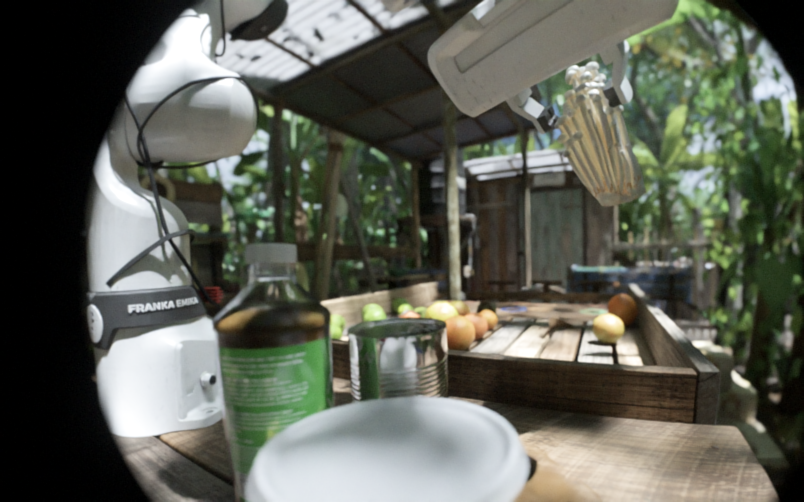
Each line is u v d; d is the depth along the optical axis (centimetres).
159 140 29.3
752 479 20.0
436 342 23.7
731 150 230.0
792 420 161.0
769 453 117.6
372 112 320.3
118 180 27.2
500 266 554.7
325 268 226.5
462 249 579.1
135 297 27.4
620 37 20.0
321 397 19.3
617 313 80.9
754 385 210.2
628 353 61.1
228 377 17.0
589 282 174.2
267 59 213.7
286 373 17.5
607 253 375.8
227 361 16.9
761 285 181.1
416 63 243.1
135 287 27.7
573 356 61.9
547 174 512.2
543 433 29.8
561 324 81.7
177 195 175.7
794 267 169.7
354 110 311.1
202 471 22.9
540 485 22.4
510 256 547.0
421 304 131.6
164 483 20.5
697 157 626.8
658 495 20.3
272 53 209.2
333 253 310.6
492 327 82.5
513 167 527.8
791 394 169.8
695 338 359.4
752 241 246.0
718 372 28.6
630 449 26.2
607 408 32.6
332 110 303.6
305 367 18.3
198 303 34.3
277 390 17.3
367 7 181.4
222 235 191.7
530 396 35.6
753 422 150.0
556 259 519.2
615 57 21.8
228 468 23.9
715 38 296.8
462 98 30.4
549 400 34.8
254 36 48.9
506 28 23.4
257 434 16.9
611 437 28.3
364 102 297.8
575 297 173.5
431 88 273.4
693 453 24.5
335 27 196.2
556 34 21.8
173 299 30.6
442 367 24.5
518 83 26.5
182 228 32.5
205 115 30.2
